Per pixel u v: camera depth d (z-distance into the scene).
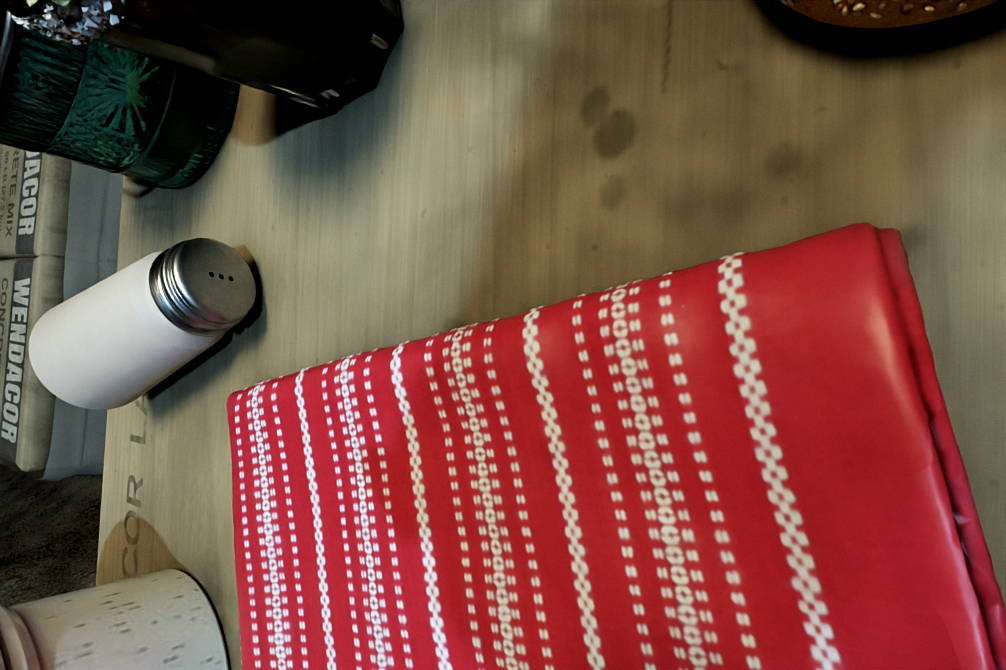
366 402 0.188
